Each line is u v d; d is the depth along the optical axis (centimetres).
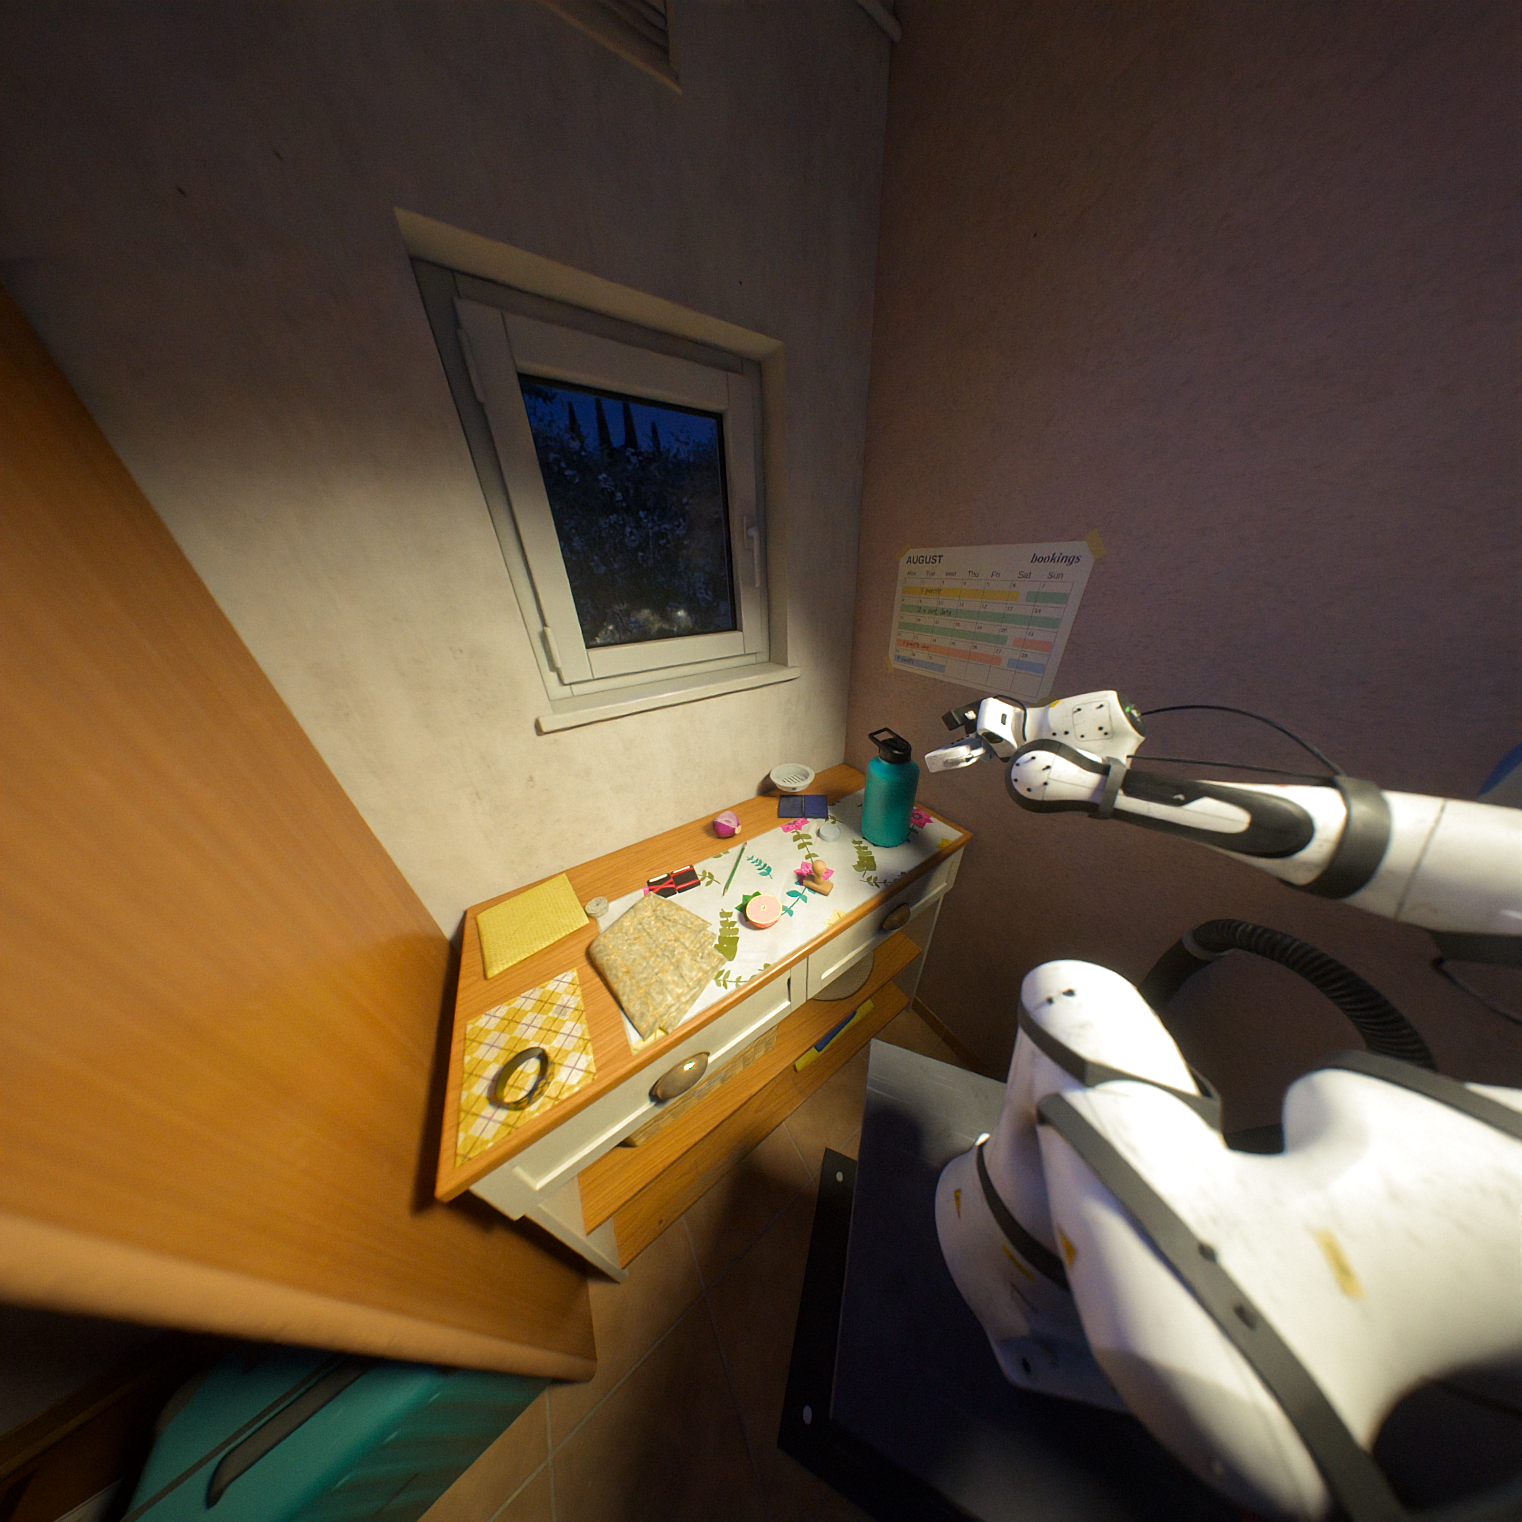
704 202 57.4
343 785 59.2
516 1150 44.1
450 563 56.8
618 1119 56.6
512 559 67.5
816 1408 69.7
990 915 98.2
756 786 112.9
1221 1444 14.9
